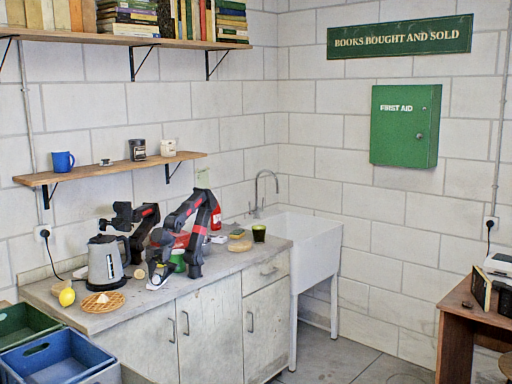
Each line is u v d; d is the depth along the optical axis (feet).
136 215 7.702
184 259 7.230
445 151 8.962
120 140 8.244
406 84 9.231
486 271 7.942
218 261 8.020
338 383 9.537
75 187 7.722
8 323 5.930
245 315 8.337
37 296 6.798
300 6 10.495
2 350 4.960
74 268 7.771
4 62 6.675
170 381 7.177
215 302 7.709
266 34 10.751
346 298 11.016
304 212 11.395
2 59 6.651
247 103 10.564
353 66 9.902
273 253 8.587
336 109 10.341
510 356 7.724
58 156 7.047
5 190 6.906
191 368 7.484
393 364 10.144
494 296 7.676
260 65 10.731
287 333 9.410
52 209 7.480
